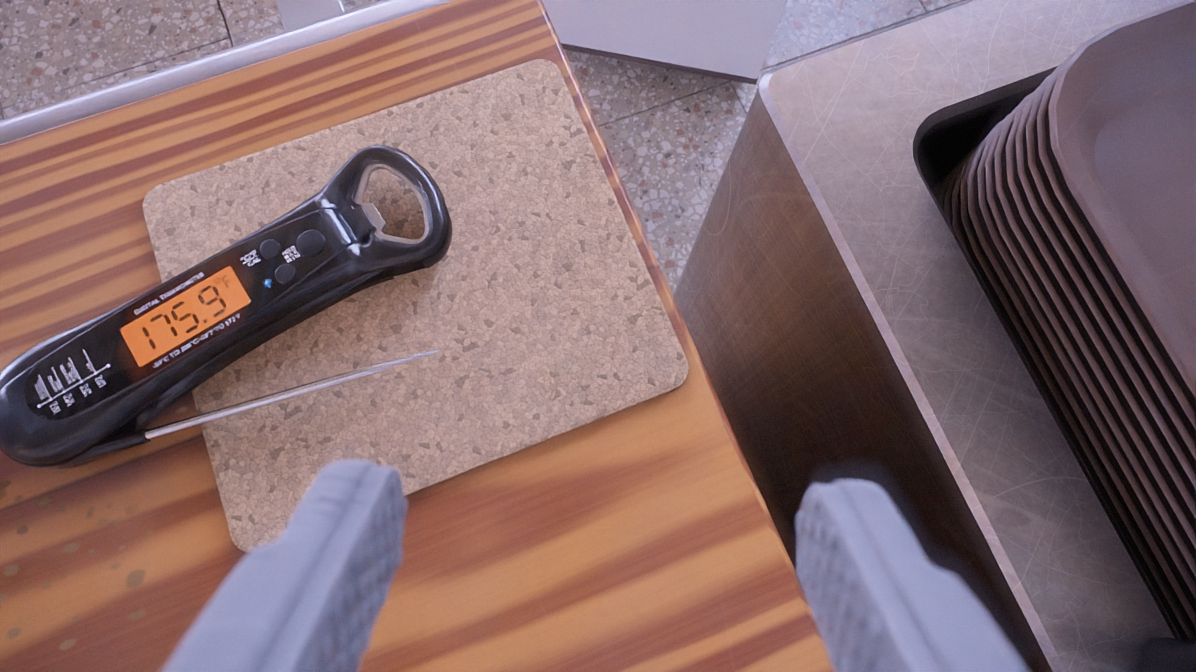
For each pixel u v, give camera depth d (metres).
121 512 0.253
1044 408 0.290
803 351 0.386
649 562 0.253
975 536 0.286
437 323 0.269
